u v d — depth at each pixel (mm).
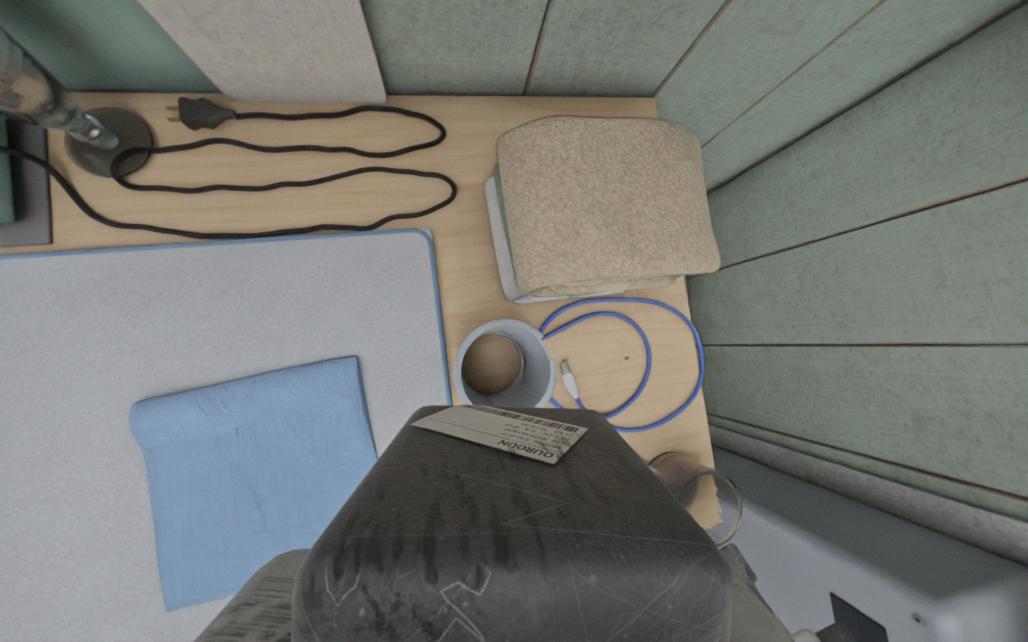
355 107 408
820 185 651
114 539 331
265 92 381
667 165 323
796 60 466
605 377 445
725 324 918
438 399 398
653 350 461
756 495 692
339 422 365
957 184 480
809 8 385
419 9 328
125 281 350
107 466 335
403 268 403
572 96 478
